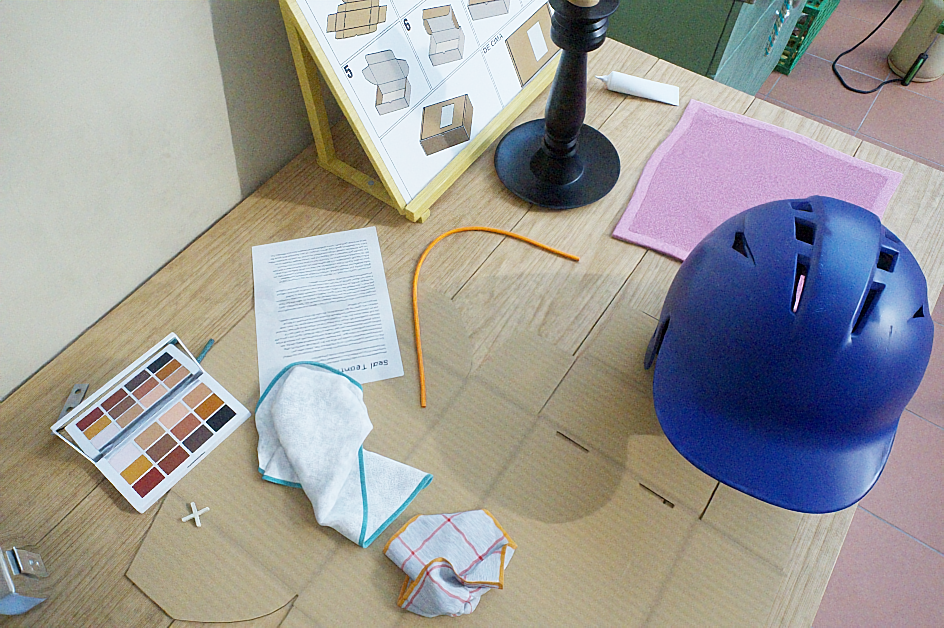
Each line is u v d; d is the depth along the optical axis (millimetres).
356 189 836
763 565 591
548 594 576
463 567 578
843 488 508
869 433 518
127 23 598
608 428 660
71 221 650
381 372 692
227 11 680
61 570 588
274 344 709
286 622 563
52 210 628
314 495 602
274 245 785
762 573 587
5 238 603
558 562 590
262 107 788
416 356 703
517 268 770
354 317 728
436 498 621
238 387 682
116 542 601
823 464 511
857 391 491
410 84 762
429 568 556
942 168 2038
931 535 1443
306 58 713
